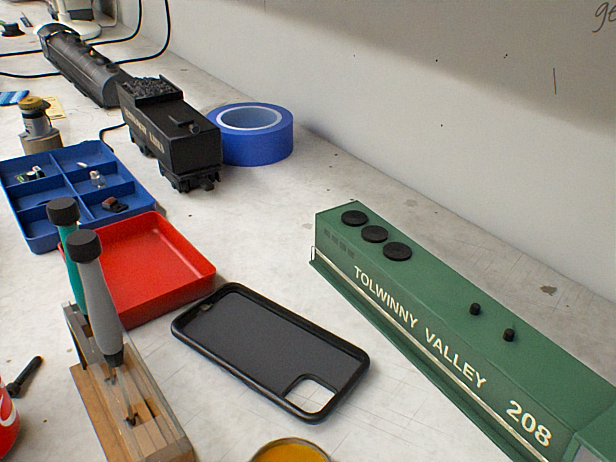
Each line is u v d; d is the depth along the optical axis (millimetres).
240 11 842
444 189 593
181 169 585
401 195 622
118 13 1353
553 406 305
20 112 818
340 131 722
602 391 315
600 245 459
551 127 462
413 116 597
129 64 1049
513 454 336
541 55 449
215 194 616
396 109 617
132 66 1038
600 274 468
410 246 438
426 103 575
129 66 1038
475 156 542
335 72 689
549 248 503
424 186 619
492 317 367
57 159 667
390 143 644
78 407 363
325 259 489
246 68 885
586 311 456
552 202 485
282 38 767
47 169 658
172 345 414
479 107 519
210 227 557
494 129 512
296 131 778
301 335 416
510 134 499
